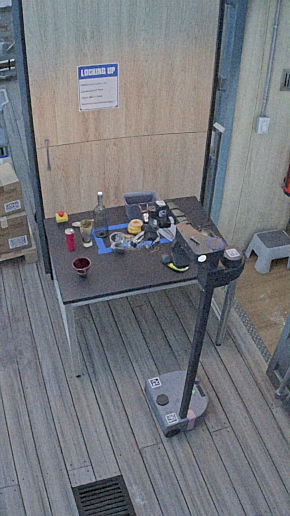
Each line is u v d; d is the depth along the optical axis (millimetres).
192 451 2635
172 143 2818
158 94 2520
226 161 2996
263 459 2590
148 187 3053
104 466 2568
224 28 3466
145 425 2742
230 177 3140
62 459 2591
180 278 2506
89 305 3355
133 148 2788
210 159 2993
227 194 3257
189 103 2608
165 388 2720
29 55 2146
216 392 2892
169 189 3104
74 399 2852
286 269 3640
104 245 2677
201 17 2158
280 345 2693
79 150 2710
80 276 2488
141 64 2341
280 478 2510
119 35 2170
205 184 3131
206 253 1607
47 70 2245
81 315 3294
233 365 3027
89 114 2531
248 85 2580
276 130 2913
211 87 2543
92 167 2830
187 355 3078
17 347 3105
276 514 2365
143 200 2839
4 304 3358
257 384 2932
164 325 3242
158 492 2469
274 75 2558
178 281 2509
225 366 3024
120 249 2613
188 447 2648
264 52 2409
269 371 2907
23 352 3079
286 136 2975
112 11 2045
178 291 3454
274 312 3333
